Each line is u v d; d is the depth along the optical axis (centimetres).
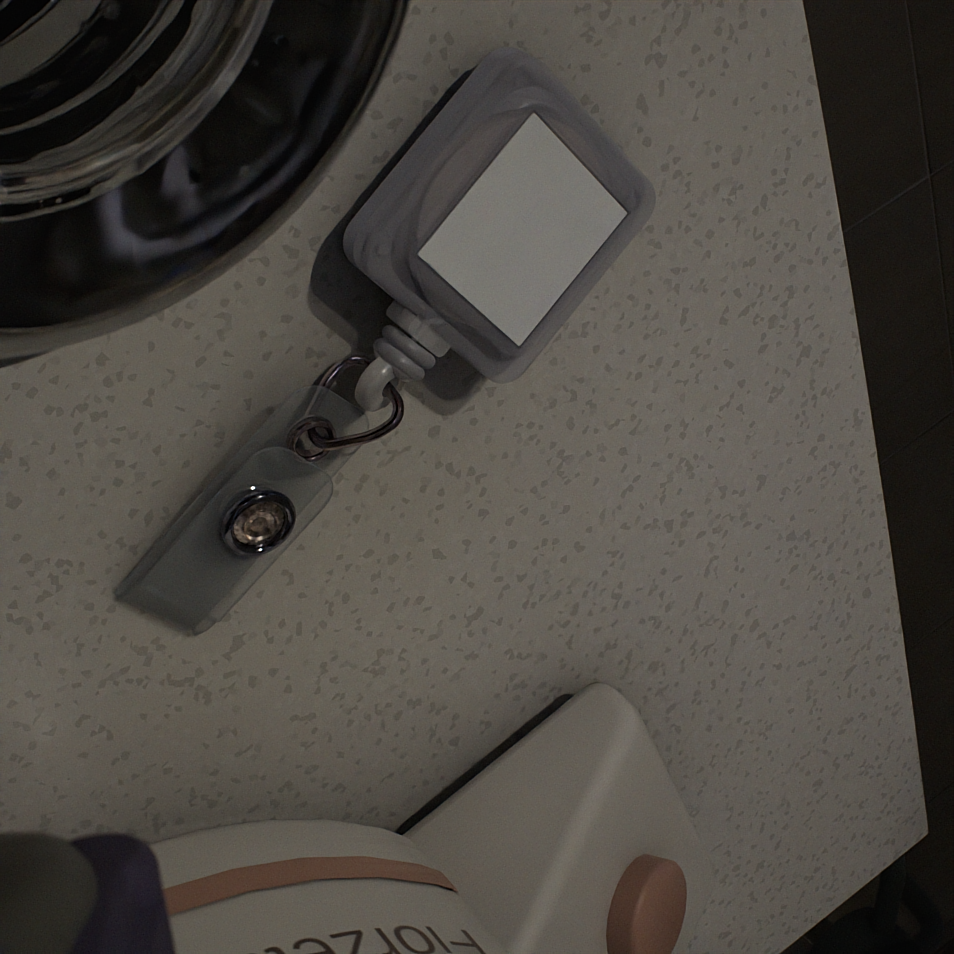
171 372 21.5
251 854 24.2
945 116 162.4
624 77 23.3
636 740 27.0
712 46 23.9
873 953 141.6
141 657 23.3
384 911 23.9
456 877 26.0
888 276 168.2
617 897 26.9
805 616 31.0
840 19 149.3
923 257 169.9
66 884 5.4
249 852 24.2
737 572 29.4
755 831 33.4
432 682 26.5
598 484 26.6
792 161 25.7
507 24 21.9
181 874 23.5
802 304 27.3
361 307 22.6
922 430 182.6
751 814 33.0
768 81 24.7
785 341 27.4
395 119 21.6
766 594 30.1
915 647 200.9
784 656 31.2
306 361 22.5
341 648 25.2
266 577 23.8
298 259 21.8
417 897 24.8
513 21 21.9
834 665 32.3
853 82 153.7
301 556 24.0
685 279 25.6
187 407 21.9
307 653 24.9
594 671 28.5
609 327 25.2
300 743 25.6
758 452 28.3
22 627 22.0
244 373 22.1
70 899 5.4
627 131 23.7
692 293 25.8
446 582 25.7
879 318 170.3
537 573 26.7
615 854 26.8
